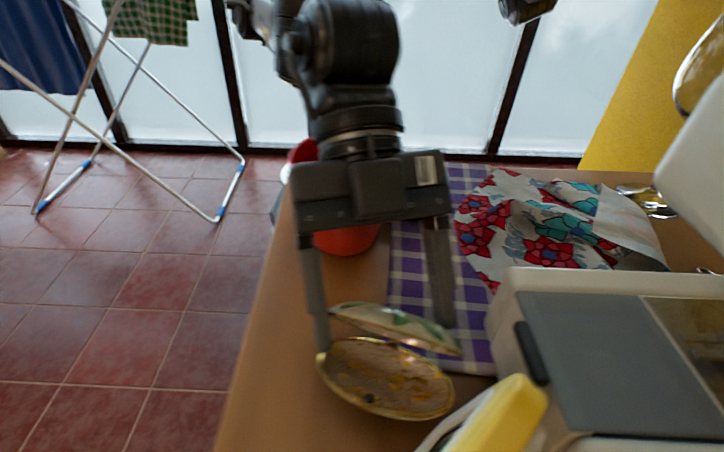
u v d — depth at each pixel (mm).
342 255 382
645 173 514
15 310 1225
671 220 436
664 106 577
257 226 1562
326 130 253
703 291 258
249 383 281
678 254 393
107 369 1074
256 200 1699
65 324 1187
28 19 1196
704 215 172
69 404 998
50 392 1021
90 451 912
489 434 150
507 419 156
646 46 617
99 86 1824
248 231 1537
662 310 244
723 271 375
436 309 279
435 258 270
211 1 1567
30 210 1558
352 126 248
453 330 316
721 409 197
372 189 232
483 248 392
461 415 205
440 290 269
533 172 512
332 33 242
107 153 2004
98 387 1033
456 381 284
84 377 1055
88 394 1018
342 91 257
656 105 592
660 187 199
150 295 1279
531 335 229
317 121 260
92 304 1247
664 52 581
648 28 614
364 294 347
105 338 1150
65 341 1141
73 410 986
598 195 451
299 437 253
